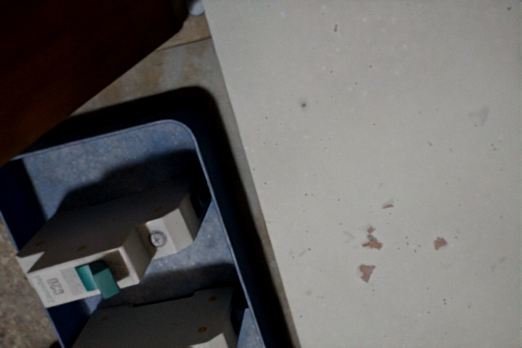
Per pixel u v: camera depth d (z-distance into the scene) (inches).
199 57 11.46
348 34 6.00
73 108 6.32
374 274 6.97
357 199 6.65
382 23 5.93
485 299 6.94
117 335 12.43
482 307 6.98
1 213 11.92
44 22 6.09
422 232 6.71
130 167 12.38
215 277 13.14
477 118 6.17
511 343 7.12
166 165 12.28
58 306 13.09
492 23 5.82
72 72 6.45
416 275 6.92
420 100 6.17
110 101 11.97
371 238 6.80
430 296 7.00
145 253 10.61
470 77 6.03
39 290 10.36
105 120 12.13
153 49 9.10
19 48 5.55
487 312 7.00
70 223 11.91
